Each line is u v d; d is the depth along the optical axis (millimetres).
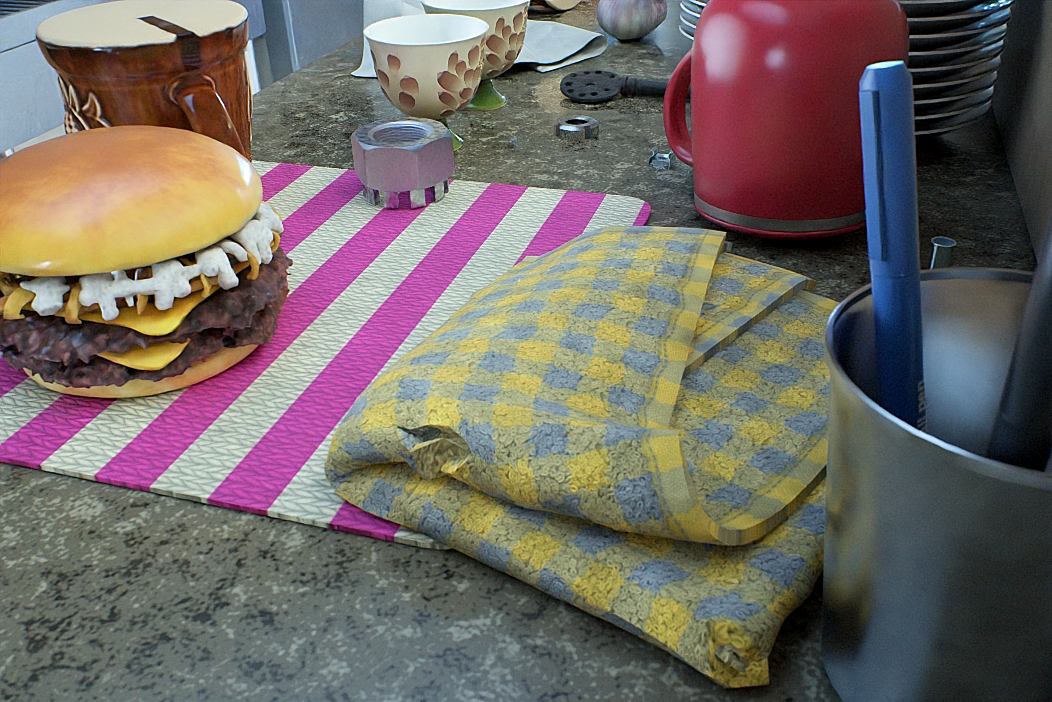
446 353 315
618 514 254
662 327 334
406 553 287
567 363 309
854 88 405
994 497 174
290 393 355
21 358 349
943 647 200
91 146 347
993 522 177
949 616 195
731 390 318
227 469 318
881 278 213
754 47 406
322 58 762
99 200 321
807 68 401
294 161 568
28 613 270
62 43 430
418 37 582
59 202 319
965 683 203
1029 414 164
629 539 266
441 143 490
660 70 711
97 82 438
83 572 283
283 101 668
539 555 264
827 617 235
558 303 342
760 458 287
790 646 254
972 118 550
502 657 253
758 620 239
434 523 279
